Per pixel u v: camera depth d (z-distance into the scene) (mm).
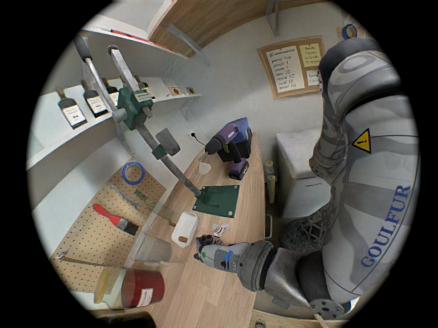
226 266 72
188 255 211
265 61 320
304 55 185
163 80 436
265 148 841
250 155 515
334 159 99
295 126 582
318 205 436
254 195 310
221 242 208
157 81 397
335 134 65
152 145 215
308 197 404
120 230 178
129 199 240
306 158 327
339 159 90
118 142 241
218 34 220
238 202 318
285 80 368
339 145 70
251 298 71
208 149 262
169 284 123
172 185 514
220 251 89
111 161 211
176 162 570
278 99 493
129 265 138
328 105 51
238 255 77
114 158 225
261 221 226
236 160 390
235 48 301
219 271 149
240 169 383
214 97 621
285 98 466
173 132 564
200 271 159
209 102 663
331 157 99
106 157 190
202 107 709
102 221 125
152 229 312
